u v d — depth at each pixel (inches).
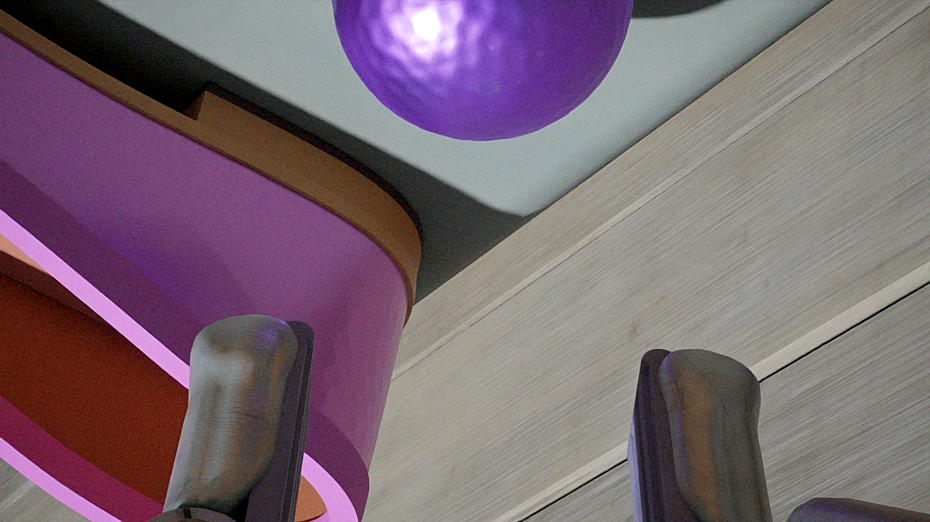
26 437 17.95
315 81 17.20
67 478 17.96
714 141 39.14
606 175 41.82
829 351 33.66
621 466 36.98
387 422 44.62
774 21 16.03
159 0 16.80
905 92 34.89
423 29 14.19
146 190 16.77
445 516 41.00
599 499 37.09
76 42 17.30
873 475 31.53
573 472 38.02
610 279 39.85
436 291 45.57
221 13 16.80
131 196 16.69
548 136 17.25
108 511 18.00
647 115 16.97
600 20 14.40
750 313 35.73
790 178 36.50
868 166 34.83
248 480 10.89
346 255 17.45
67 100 16.73
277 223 17.20
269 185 17.29
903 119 34.61
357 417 17.21
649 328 38.04
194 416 11.28
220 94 17.38
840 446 32.43
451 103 14.43
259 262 17.00
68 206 16.42
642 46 16.36
